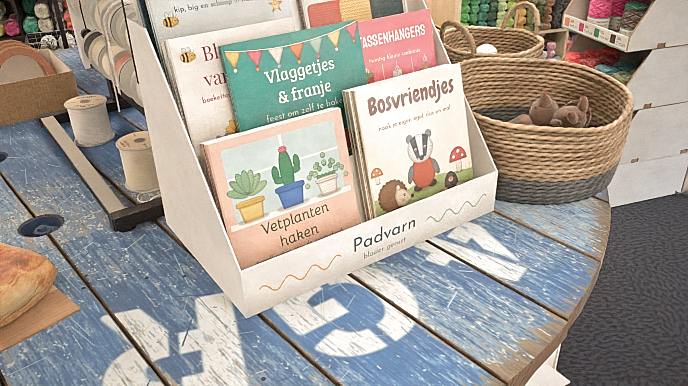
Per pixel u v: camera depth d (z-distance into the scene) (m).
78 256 0.968
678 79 2.309
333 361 0.758
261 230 0.852
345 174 0.913
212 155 0.796
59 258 0.965
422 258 0.944
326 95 0.924
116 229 1.020
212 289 0.888
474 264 0.927
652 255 2.226
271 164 0.845
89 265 0.946
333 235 0.862
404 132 0.953
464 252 0.955
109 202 1.059
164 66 0.836
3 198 1.138
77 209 1.096
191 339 0.798
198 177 0.817
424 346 0.777
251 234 0.844
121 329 0.833
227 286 0.858
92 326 0.824
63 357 0.775
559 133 0.996
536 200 1.065
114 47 1.240
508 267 0.919
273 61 0.869
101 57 1.245
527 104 1.324
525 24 3.423
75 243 1.001
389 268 0.923
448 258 0.942
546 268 0.914
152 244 0.993
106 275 0.923
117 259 0.959
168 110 0.839
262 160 0.836
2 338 0.803
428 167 0.990
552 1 3.370
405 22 1.004
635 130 2.362
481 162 1.045
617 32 2.385
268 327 0.815
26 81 1.432
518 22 3.373
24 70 1.648
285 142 0.851
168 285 0.898
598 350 1.817
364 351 0.771
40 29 4.533
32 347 0.792
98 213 1.082
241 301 0.824
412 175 0.975
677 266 2.165
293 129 0.855
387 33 0.988
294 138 0.858
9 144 1.350
